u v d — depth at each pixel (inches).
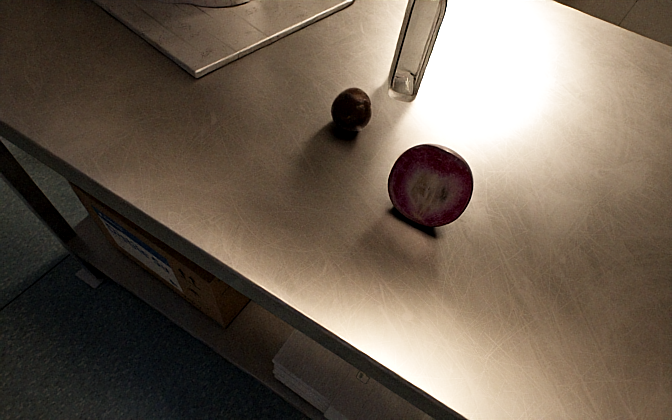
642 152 19.88
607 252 15.74
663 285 15.16
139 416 40.46
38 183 54.89
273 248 13.73
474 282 14.07
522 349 12.83
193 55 18.74
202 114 17.09
